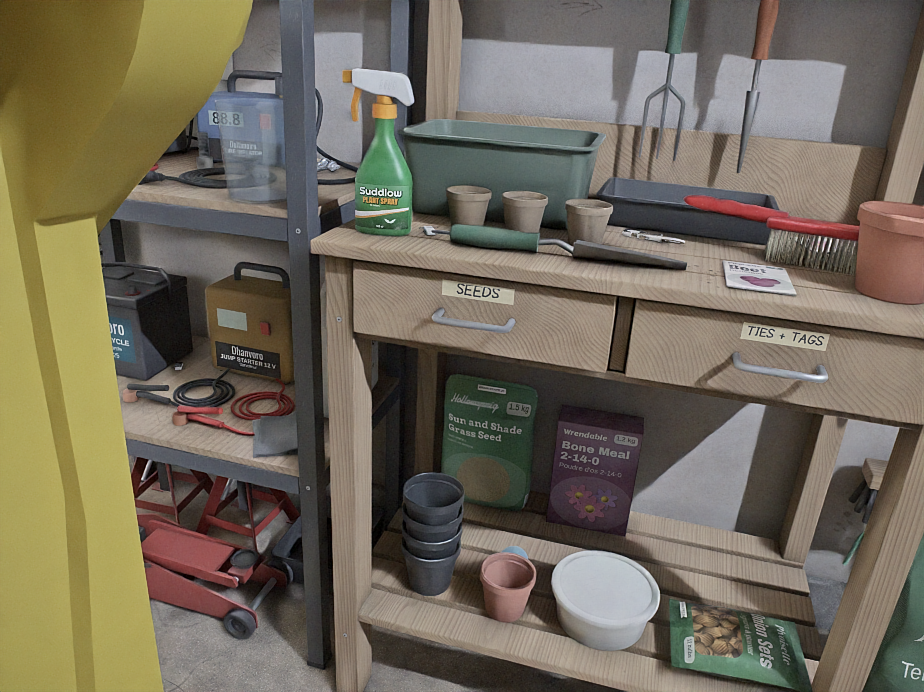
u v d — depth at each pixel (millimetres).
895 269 855
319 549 1305
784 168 1246
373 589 1332
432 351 1519
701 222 1116
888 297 873
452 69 1310
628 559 1331
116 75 326
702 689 1156
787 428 1464
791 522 1442
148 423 1370
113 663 549
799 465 1486
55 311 434
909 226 824
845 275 979
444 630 1248
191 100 369
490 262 941
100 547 510
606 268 944
